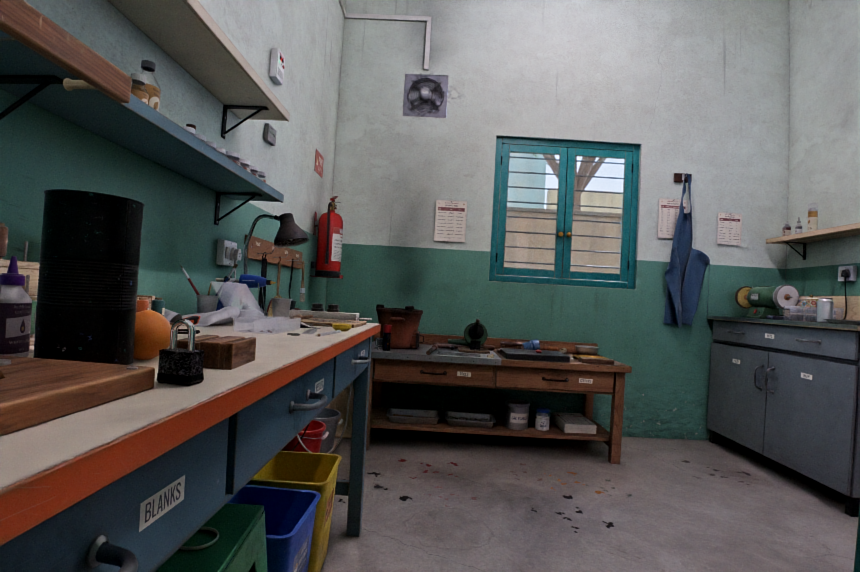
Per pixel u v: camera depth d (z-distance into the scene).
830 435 2.081
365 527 1.718
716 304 3.144
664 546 1.677
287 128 2.227
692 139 3.169
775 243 3.074
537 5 3.206
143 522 0.378
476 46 3.207
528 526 1.795
